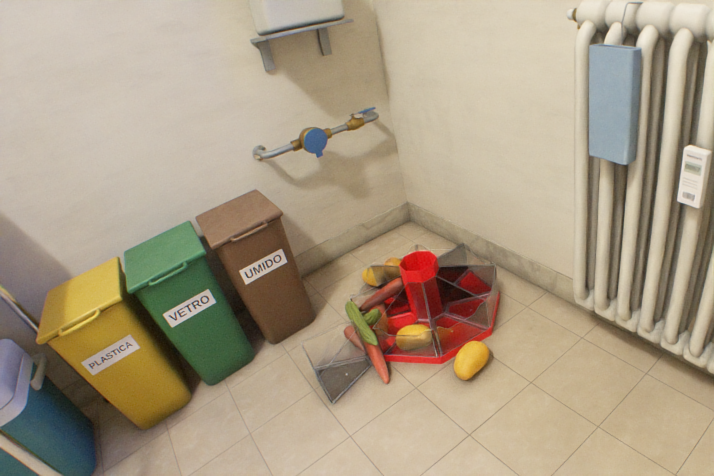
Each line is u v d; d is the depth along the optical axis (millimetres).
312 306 1260
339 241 1455
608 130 657
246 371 1039
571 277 1198
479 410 955
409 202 1615
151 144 856
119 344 745
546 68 885
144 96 796
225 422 901
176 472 778
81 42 641
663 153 655
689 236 702
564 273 1209
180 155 927
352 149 1351
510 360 1075
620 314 920
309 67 1106
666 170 668
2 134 585
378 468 831
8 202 637
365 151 1394
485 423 927
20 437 593
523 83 951
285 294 1084
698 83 629
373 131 1383
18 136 612
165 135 875
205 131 954
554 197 1084
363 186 1450
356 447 869
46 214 712
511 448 876
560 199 1073
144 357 803
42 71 604
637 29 605
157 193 915
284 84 1072
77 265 806
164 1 736
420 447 875
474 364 1010
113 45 695
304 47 1065
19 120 603
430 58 1117
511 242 1304
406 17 1089
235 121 1009
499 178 1190
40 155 661
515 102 1000
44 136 655
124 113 776
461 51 1024
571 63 837
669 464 831
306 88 1130
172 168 923
